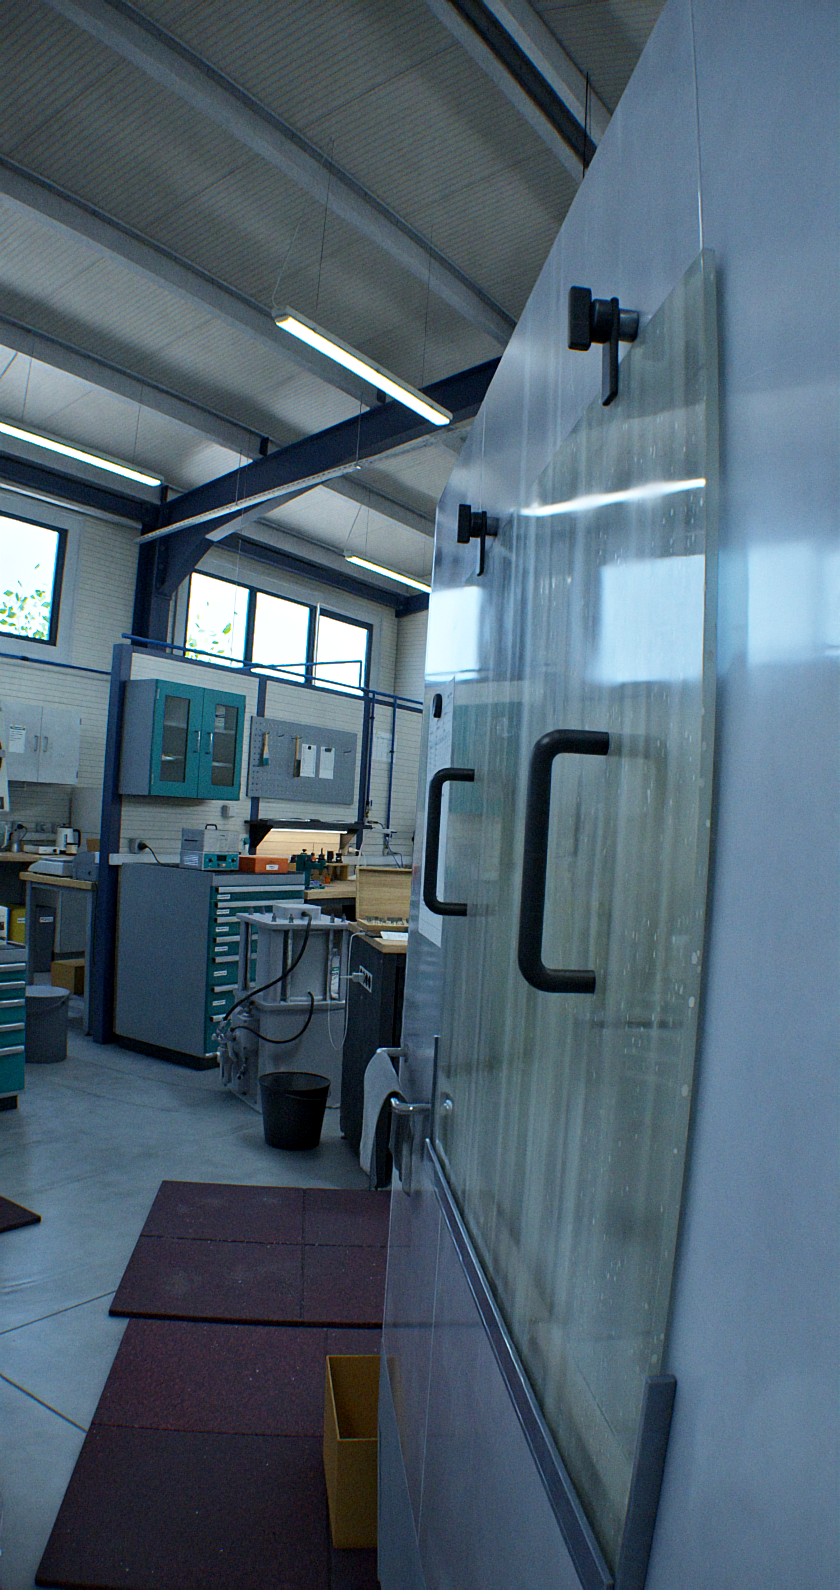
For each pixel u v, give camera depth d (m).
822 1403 0.258
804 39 0.298
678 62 0.429
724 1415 0.319
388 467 9.125
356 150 4.985
